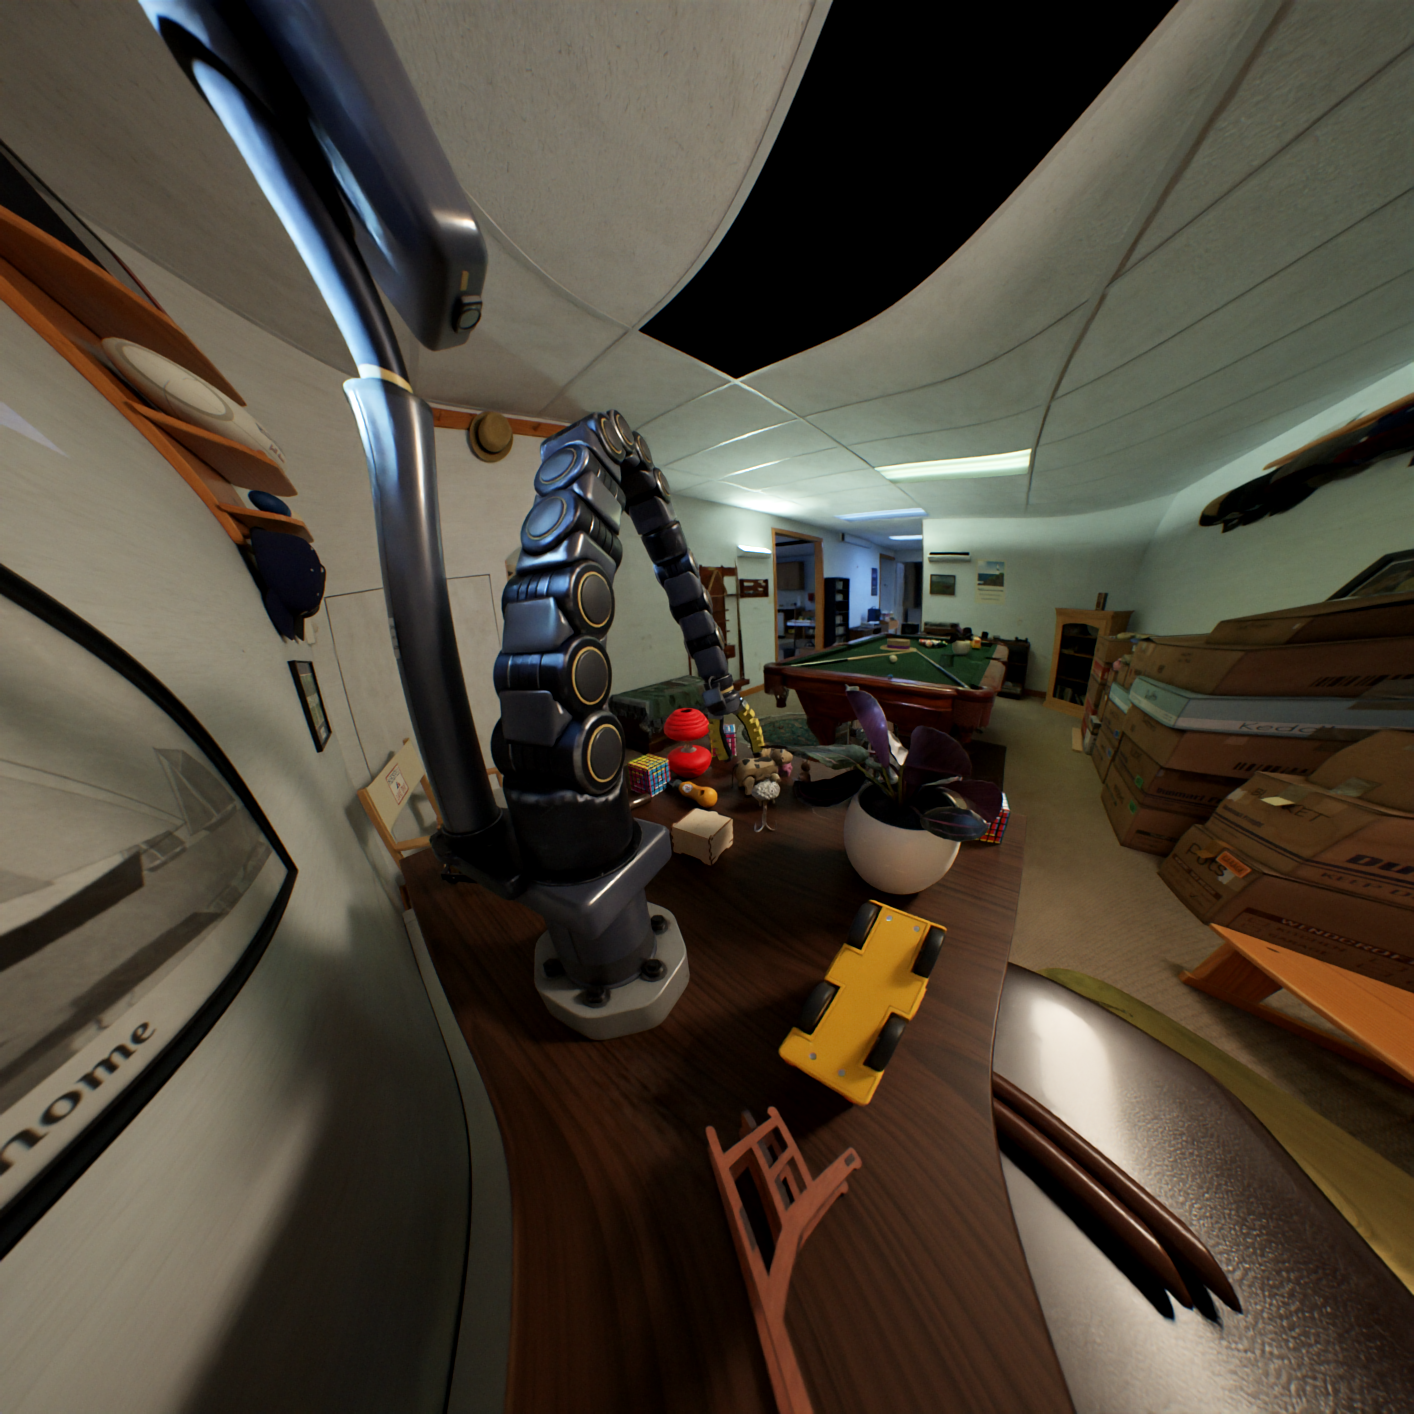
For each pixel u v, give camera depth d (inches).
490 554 64.93
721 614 169.26
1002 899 16.19
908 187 29.39
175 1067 9.11
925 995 12.37
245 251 33.35
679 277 33.46
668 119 25.26
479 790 12.09
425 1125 19.42
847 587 245.89
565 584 9.50
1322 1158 18.23
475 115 25.50
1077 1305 9.90
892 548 315.94
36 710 10.21
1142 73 29.53
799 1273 6.71
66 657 11.41
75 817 9.60
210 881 11.46
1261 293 48.84
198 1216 10.08
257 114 6.80
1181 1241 10.42
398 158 6.97
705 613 20.57
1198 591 86.75
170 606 16.76
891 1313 6.52
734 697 22.16
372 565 50.20
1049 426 64.41
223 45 6.64
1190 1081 13.42
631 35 23.51
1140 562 119.93
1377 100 36.89
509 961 15.50
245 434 27.34
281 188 6.90
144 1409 9.62
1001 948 13.46
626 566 129.50
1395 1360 10.74
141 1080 8.86
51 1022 8.33
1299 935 40.55
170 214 32.81
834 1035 8.81
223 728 16.00
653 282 33.82
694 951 16.19
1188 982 37.12
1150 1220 10.59
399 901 54.11
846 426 75.88
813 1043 8.81
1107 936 42.32
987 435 69.74
